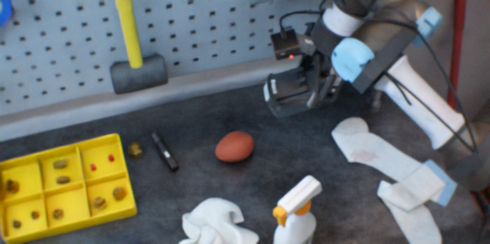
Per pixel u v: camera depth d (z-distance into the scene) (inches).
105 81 43.73
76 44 39.81
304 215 37.22
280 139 47.90
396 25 30.78
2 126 47.49
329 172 46.07
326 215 43.84
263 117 49.20
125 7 35.70
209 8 40.71
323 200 44.60
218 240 41.33
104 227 43.11
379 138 47.83
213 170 46.15
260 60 50.15
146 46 42.00
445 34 54.27
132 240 42.53
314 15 44.21
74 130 48.34
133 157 46.81
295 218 37.42
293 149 47.34
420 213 43.41
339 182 45.53
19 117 47.24
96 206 43.39
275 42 36.81
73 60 40.97
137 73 40.19
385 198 44.06
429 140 47.87
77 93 43.89
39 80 44.49
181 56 43.91
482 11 52.84
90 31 39.23
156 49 42.55
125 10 35.93
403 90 29.94
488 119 29.93
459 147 29.07
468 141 28.98
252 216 43.80
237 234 42.25
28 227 42.76
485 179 28.66
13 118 47.11
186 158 46.79
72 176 45.51
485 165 28.33
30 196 43.54
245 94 50.63
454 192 44.92
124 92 40.79
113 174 44.64
